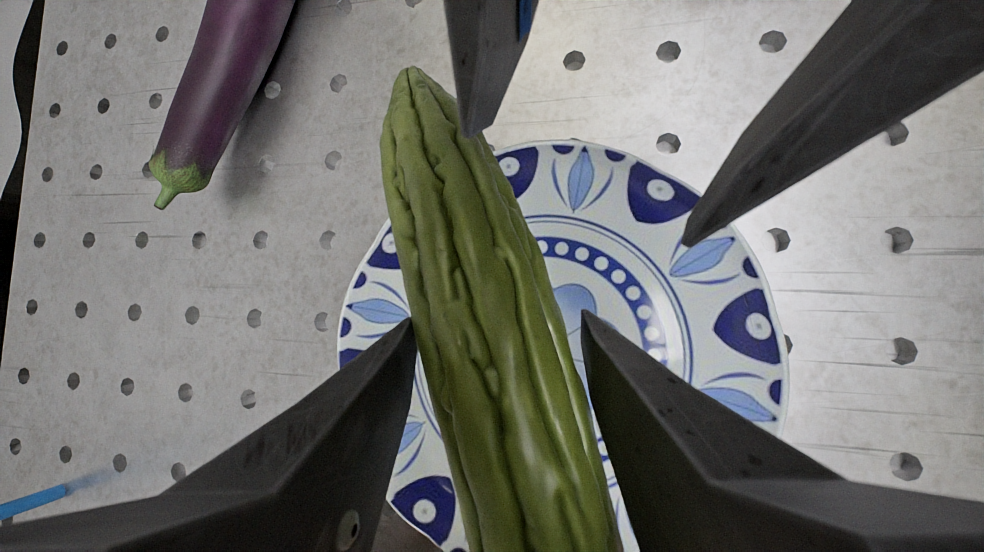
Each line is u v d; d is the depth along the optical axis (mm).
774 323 180
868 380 199
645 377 75
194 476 60
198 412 283
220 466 61
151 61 319
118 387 300
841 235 206
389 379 90
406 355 101
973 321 192
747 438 59
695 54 229
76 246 321
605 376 87
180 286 295
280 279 277
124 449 295
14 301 331
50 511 305
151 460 289
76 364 311
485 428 88
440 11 267
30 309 330
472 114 73
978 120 198
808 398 204
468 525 93
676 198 198
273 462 61
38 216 333
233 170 293
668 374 76
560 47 247
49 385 315
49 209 330
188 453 282
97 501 296
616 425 84
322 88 282
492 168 115
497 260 97
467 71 68
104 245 314
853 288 203
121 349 303
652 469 69
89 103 330
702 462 56
